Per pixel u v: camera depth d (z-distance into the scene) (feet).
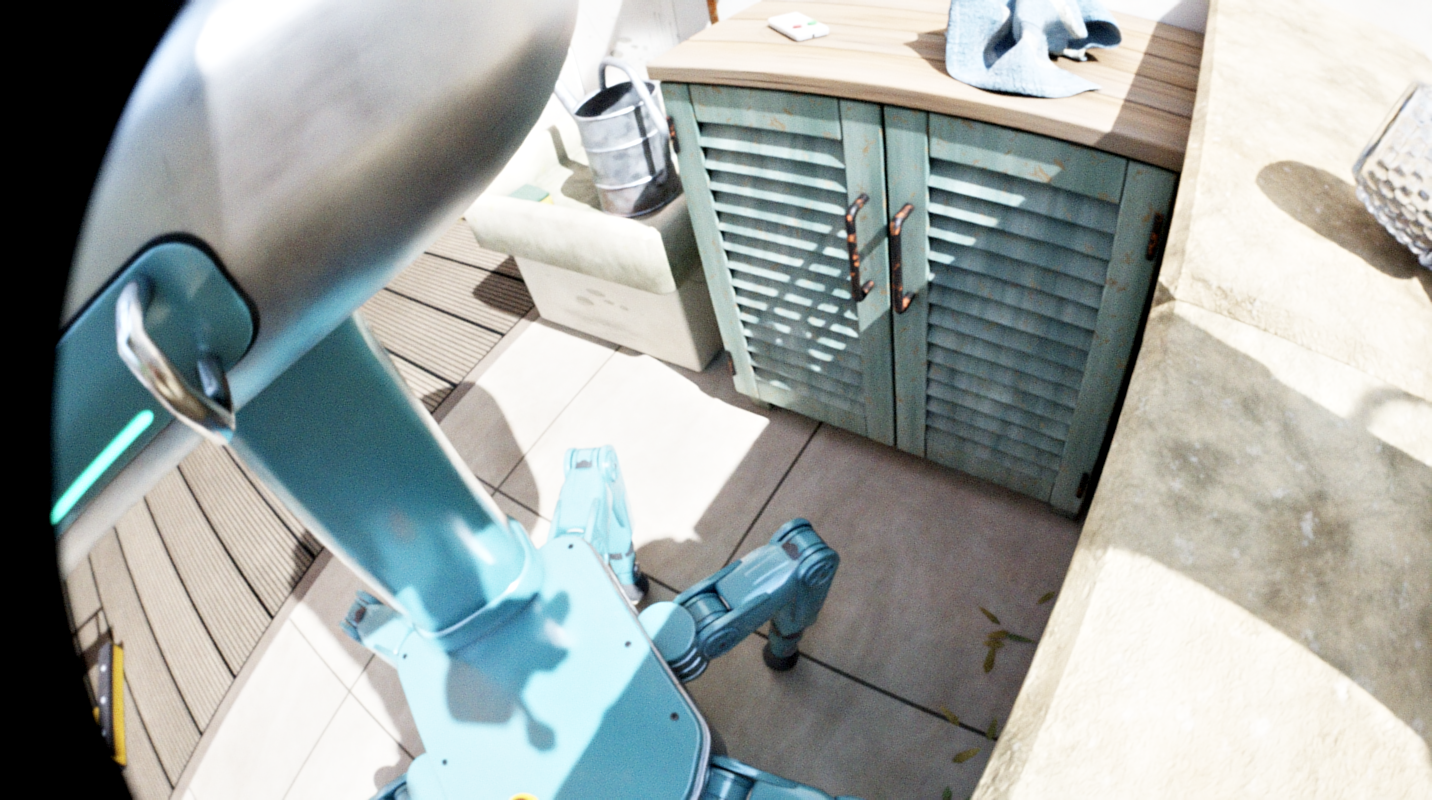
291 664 3.009
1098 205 1.948
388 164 0.388
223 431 0.330
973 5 1.852
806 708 2.843
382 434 1.524
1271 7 1.704
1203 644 0.527
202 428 0.310
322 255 0.389
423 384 4.296
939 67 1.997
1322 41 1.515
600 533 2.590
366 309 4.992
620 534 2.906
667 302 3.685
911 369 2.908
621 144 3.284
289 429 1.306
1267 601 0.541
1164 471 0.637
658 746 1.926
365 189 0.384
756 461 3.661
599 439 3.841
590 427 3.902
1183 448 0.651
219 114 0.260
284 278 0.370
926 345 2.759
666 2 3.434
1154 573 0.573
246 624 3.170
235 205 0.302
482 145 0.473
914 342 2.776
